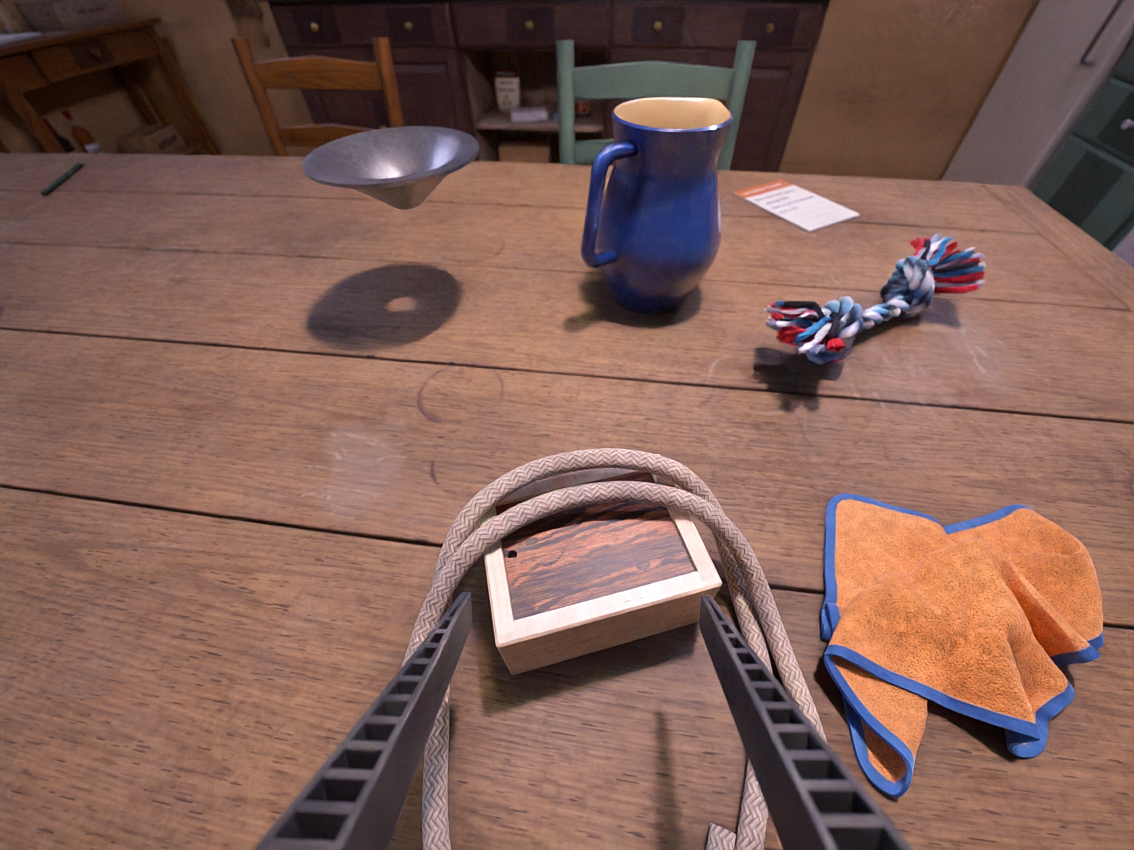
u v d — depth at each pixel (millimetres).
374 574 282
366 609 268
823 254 549
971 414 368
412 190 355
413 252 564
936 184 697
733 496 318
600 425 365
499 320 463
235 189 716
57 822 201
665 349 428
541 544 234
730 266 531
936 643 234
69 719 229
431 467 338
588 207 358
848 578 274
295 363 422
